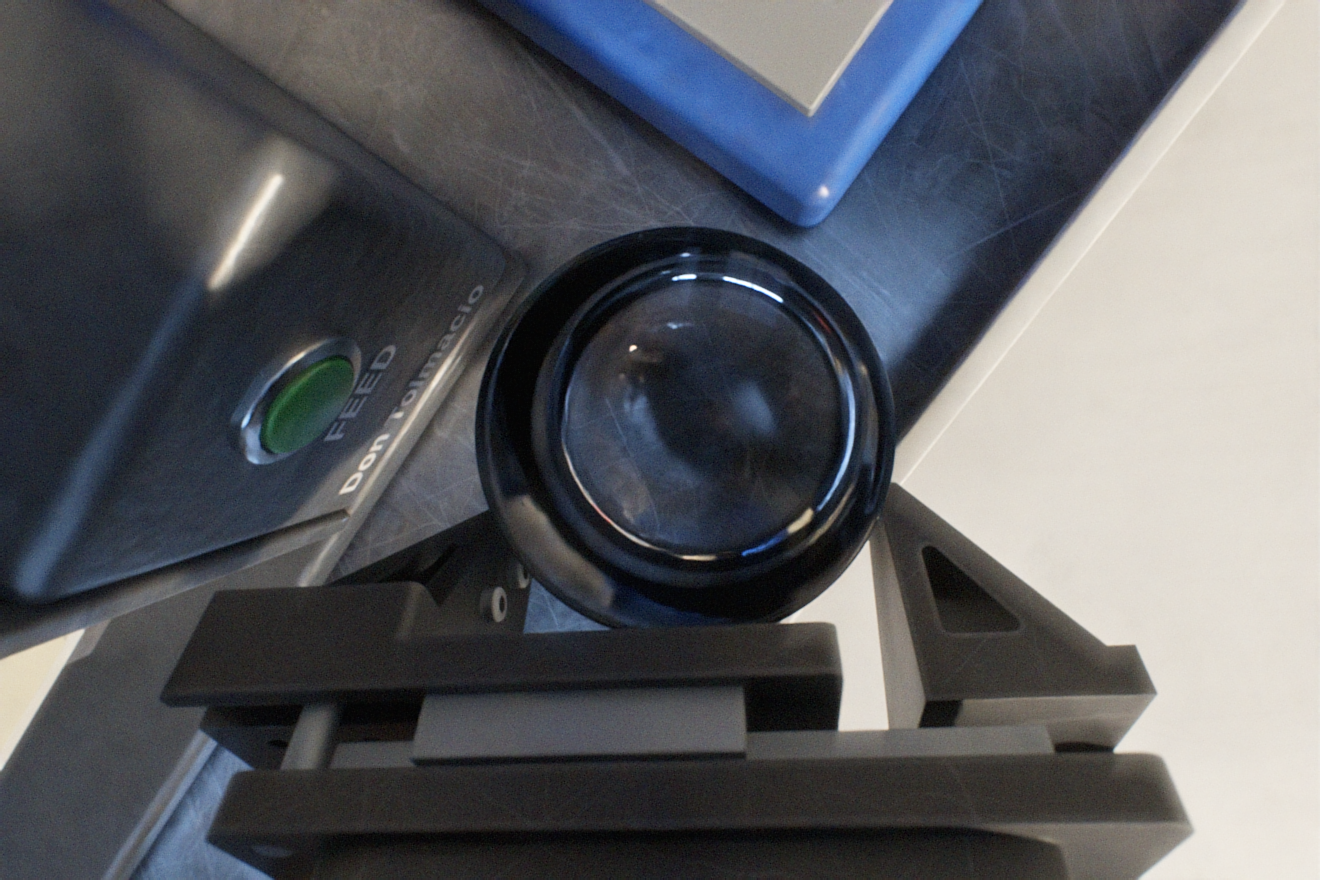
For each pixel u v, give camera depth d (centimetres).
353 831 8.1
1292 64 19.0
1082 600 21.1
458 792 8.2
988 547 21.2
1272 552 20.4
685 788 8.0
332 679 9.4
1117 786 7.5
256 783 8.6
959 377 17.2
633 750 8.6
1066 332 20.3
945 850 7.6
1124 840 7.6
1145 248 19.8
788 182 17.2
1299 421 20.0
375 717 10.1
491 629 12.9
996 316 17.0
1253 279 19.7
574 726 8.9
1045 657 11.1
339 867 8.2
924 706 11.0
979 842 7.6
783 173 17.2
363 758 9.5
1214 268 19.7
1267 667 20.8
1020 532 21.1
